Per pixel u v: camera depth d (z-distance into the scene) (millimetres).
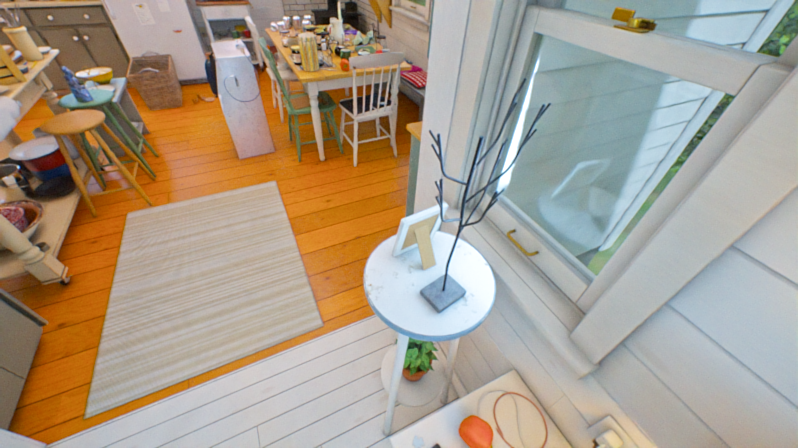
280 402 1397
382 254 854
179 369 1479
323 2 4665
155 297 1756
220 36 4257
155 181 2544
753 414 451
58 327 1615
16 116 1498
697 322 484
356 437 1311
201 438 1290
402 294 762
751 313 422
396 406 1401
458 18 753
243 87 2485
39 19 3210
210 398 1399
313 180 2628
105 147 2029
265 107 3646
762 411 441
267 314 1703
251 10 4383
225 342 1582
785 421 421
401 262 835
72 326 1622
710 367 485
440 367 1240
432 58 895
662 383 563
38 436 1276
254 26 2747
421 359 1047
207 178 2598
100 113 2040
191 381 1448
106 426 1309
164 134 3106
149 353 1529
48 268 1652
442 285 764
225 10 3894
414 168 1621
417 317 718
